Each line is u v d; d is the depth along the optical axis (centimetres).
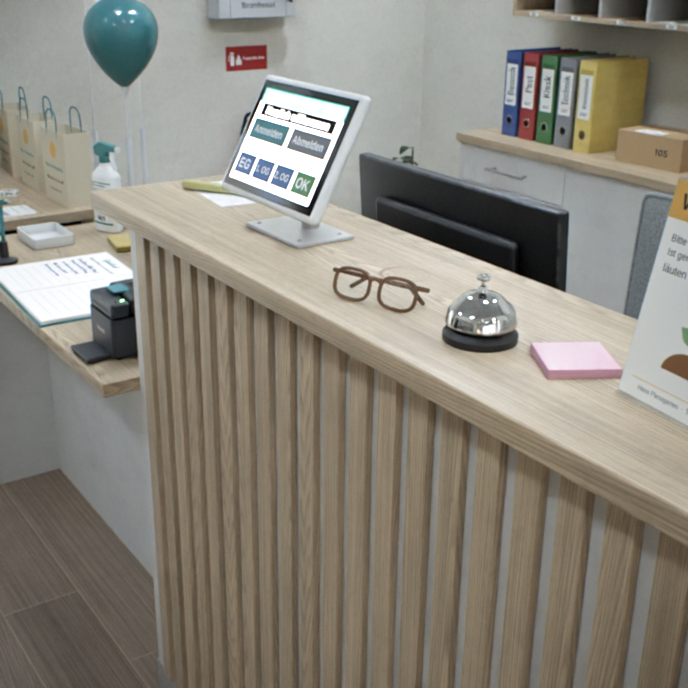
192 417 171.9
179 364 172.2
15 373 293.0
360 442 128.4
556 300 126.5
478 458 108.9
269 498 153.4
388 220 176.2
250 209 166.6
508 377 104.2
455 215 164.0
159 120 419.0
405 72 480.8
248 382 151.7
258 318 144.7
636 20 348.0
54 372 295.0
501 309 110.4
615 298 353.8
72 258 257.6
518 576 107.3
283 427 145.0
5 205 307.5
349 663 142.7
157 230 155.8
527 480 102.9
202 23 416.3
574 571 99.8
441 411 114.8
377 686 137.3
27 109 318.4
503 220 154.6
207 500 173.7
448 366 106.7
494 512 108.5
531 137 386.9
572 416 95.9
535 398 99.5
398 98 483.2
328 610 144.8
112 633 238.0
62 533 277.3
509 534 109.0
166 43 410.3
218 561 175.1
